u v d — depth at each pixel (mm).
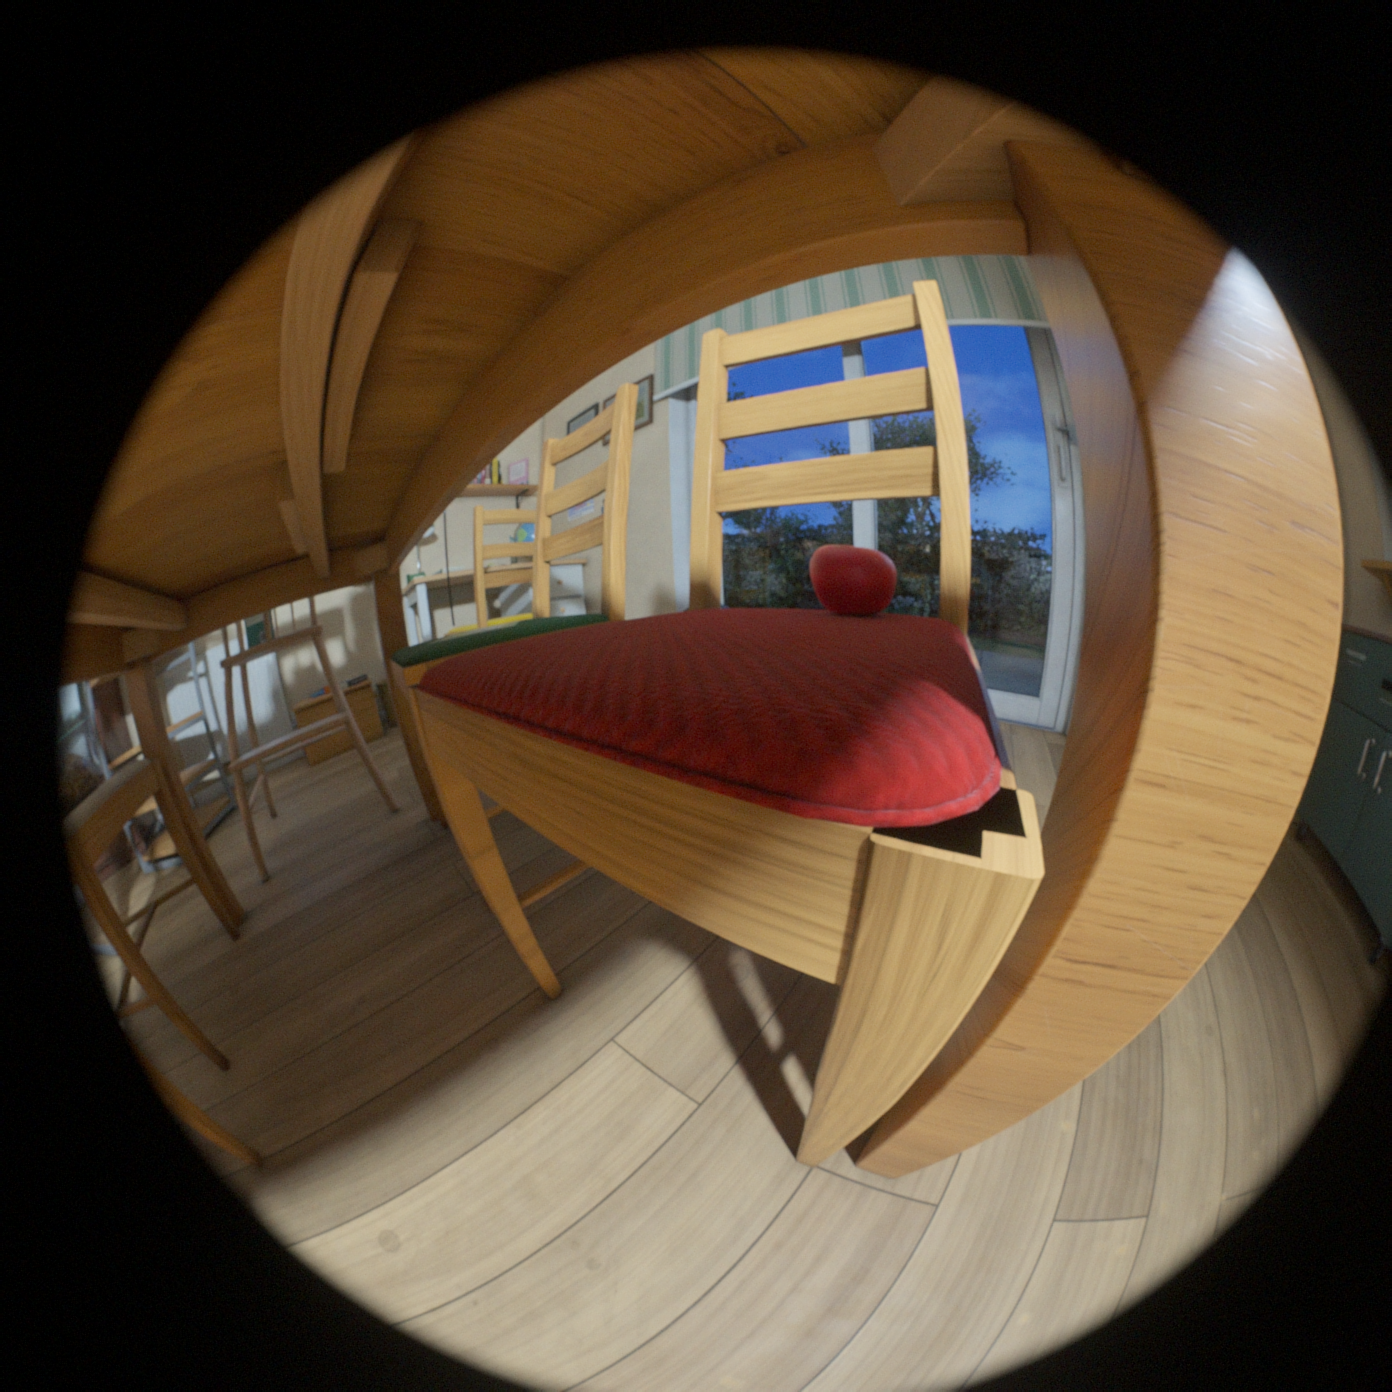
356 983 338
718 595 553
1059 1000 80
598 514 2005
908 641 197
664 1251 131
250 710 566
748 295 101
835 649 163
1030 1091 92
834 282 843
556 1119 259
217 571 202
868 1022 91
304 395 64
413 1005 347
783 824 86
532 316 145
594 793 126
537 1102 273
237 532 172
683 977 475
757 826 91
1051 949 79
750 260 79
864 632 220
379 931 455
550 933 534
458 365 173
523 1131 233
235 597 289
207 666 612
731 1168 228
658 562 1875
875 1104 108
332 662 1358
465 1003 380
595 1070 330
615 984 456
